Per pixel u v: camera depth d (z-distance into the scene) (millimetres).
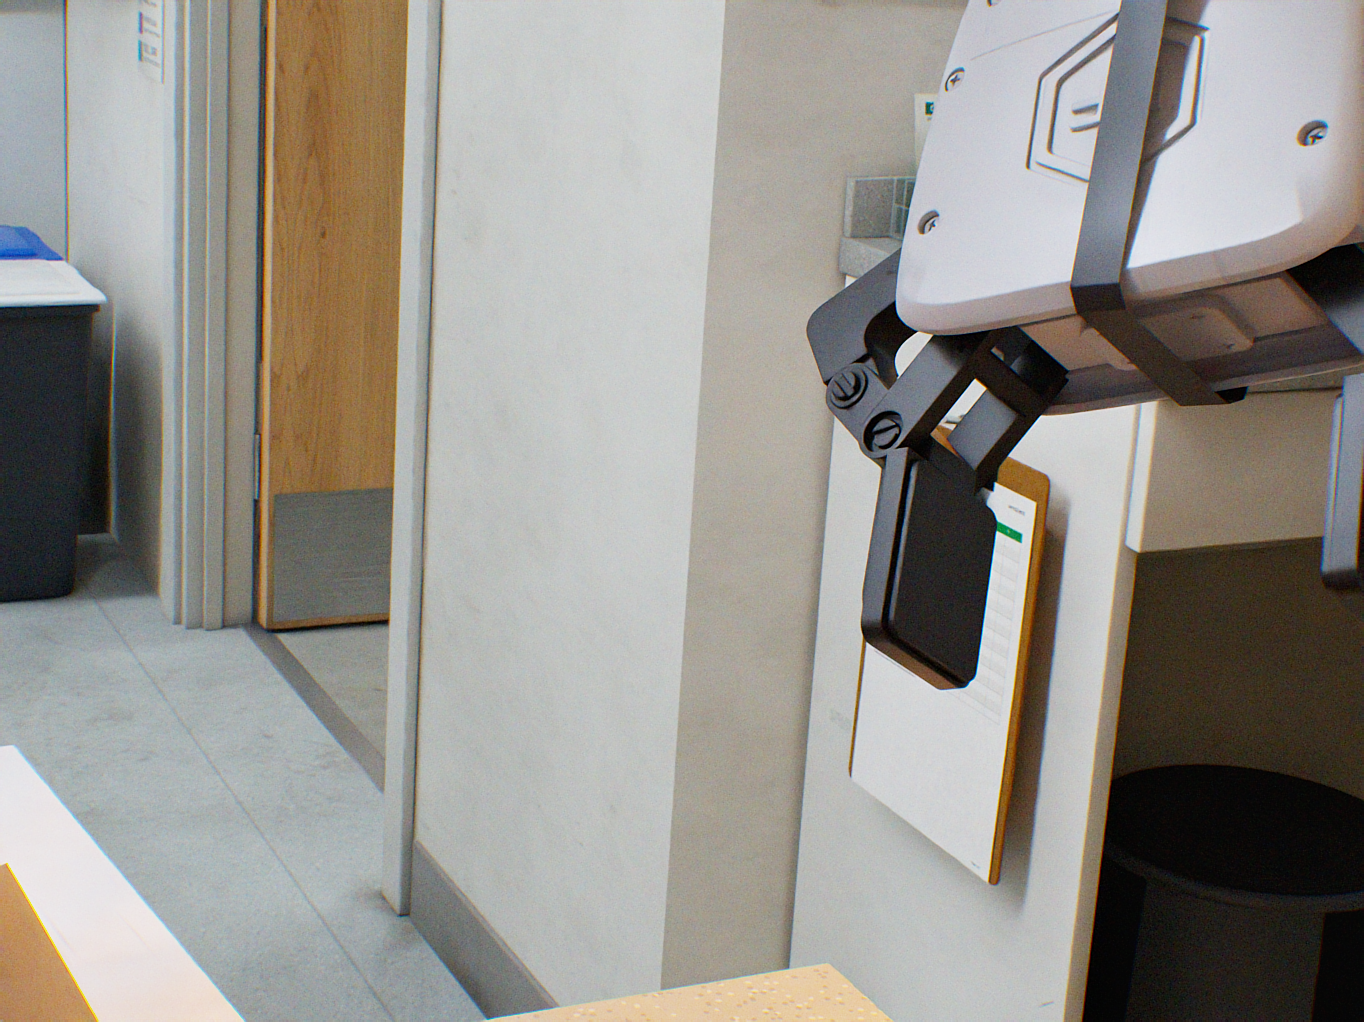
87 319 3621
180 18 3411
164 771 3120
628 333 2118
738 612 2074
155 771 3118
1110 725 1734
